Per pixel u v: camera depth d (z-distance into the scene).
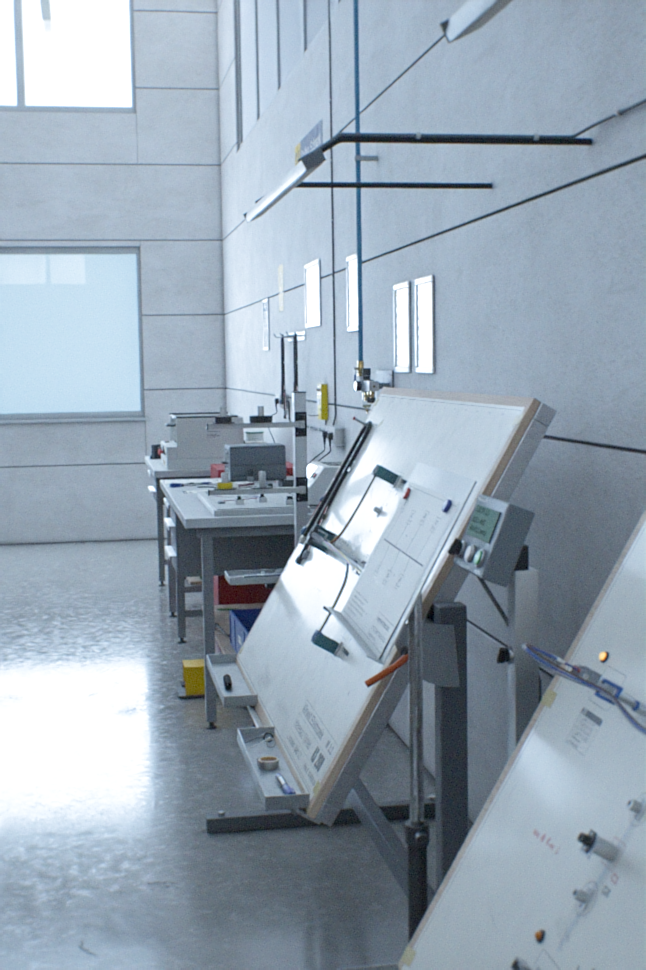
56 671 6.746
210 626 5.591
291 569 4.227
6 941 3.581
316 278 7.003
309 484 5.892
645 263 2.917
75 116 11.387
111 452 11.686
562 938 1.694
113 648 7.273
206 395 11.782
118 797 4.761
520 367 3.780
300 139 7.406
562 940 1.692
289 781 3.071
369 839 4.301
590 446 3.279
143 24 11.415
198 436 8.114
